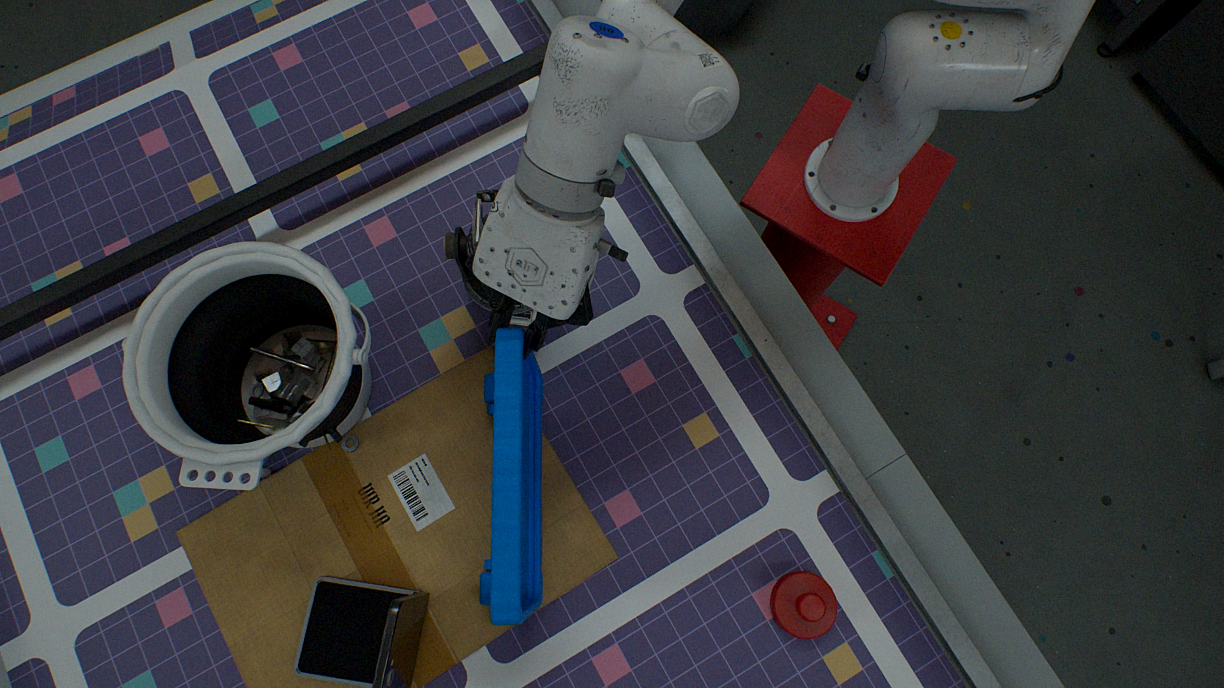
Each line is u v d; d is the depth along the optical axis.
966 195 1.957
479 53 1.051
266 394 0.916
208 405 0.816
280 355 0.897
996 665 0.841
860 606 0.857
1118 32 1.989
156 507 0.884
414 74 1.041
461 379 0.922
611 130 0.557
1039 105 2.028
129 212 0.985
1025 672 0.839
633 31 0.587
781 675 0.837
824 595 0.837
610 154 0.576
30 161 1.004
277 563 0.864
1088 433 1.791
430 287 0.958
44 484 0.891
